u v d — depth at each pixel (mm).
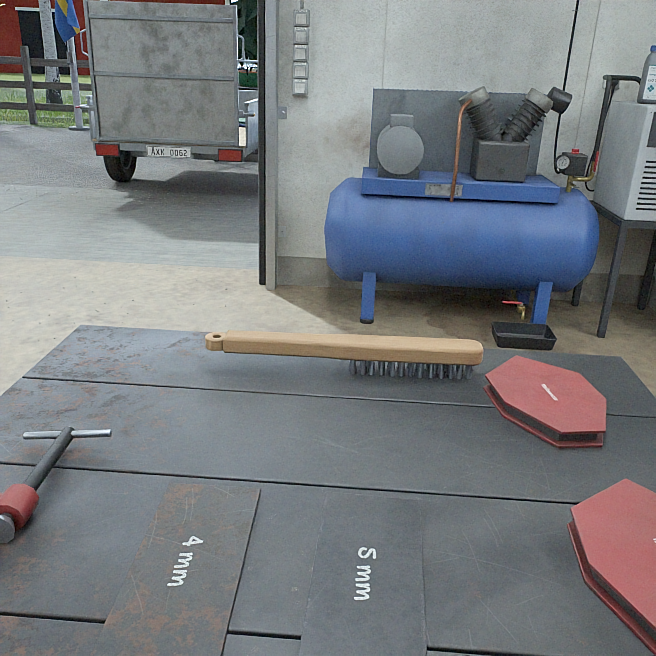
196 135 5115
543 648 366
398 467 525
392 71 3097
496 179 2854
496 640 370
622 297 3443
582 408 593
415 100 2975
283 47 3090
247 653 356
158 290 3389
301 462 527
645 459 549
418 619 376
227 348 671
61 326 2901
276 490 492
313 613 377
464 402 631
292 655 356
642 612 371
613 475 525
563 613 390
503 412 609
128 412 591
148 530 440
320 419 591
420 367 673
